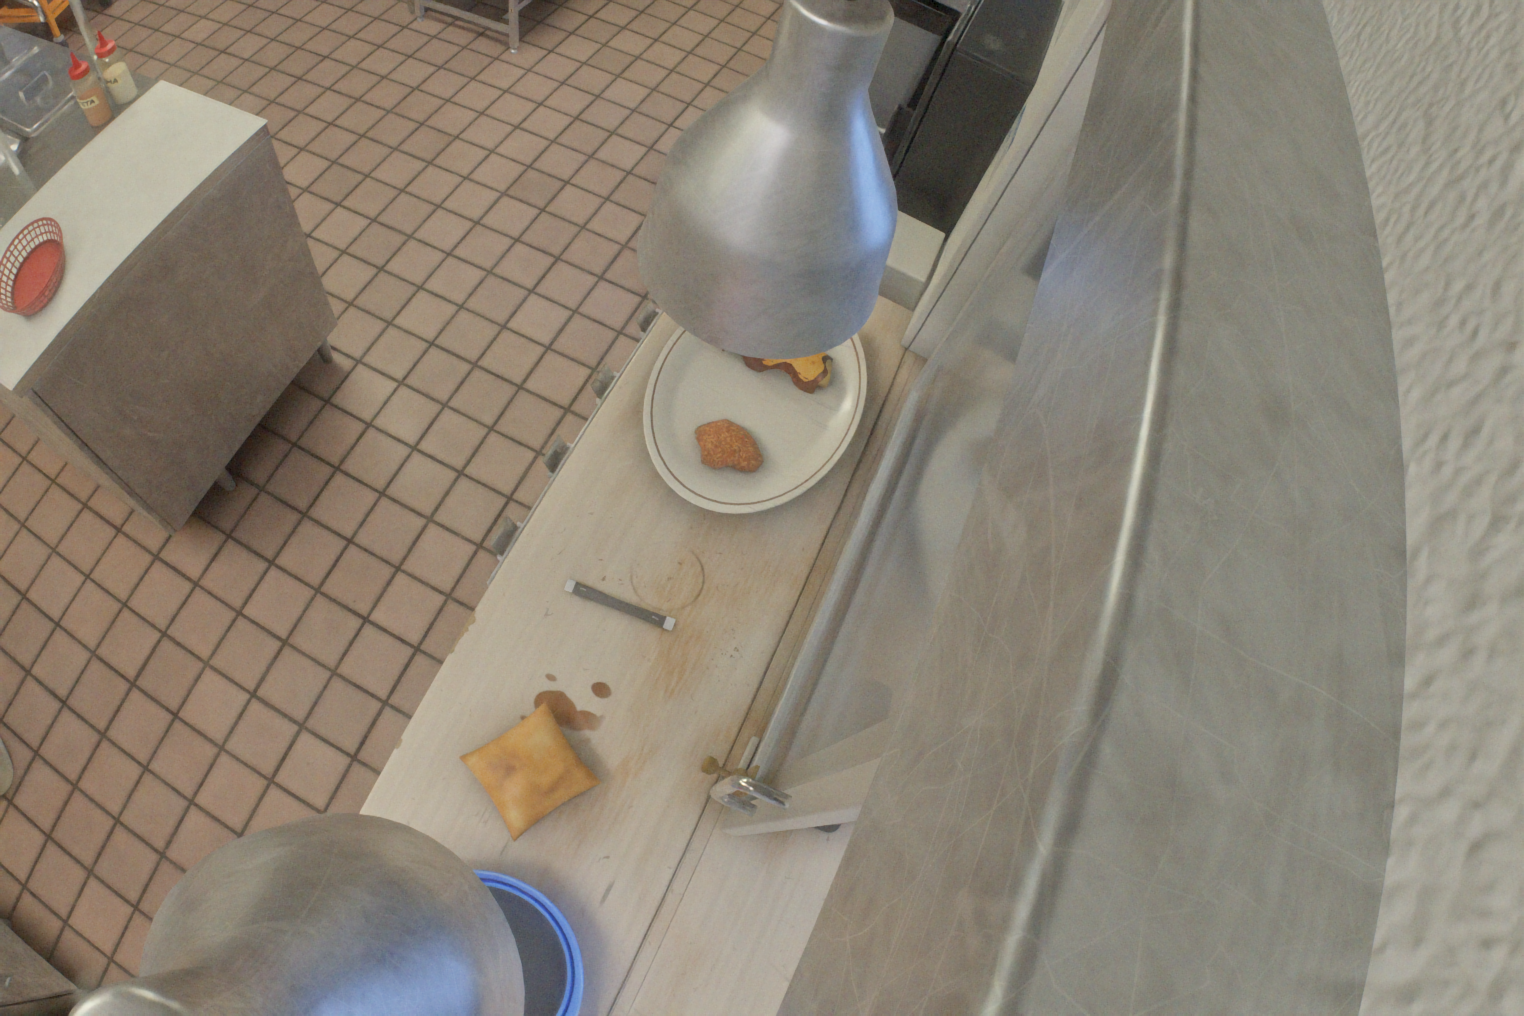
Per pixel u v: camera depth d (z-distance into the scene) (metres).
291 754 1.762
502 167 2.649
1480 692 0.063
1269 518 0.080
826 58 0.354
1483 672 0.064
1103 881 0.060
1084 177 0.167
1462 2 0.100
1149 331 0.091
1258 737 0.068
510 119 2.757
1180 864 0.062
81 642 1.727
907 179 1.100
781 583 0.822
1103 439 0.091
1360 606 0.078
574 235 2.579
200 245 1.435
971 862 0.072
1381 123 0.121
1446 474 0.081
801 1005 0.093
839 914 0.099
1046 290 0.157
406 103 2.705
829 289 0.453
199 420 1.687
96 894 1.487
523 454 2.221
